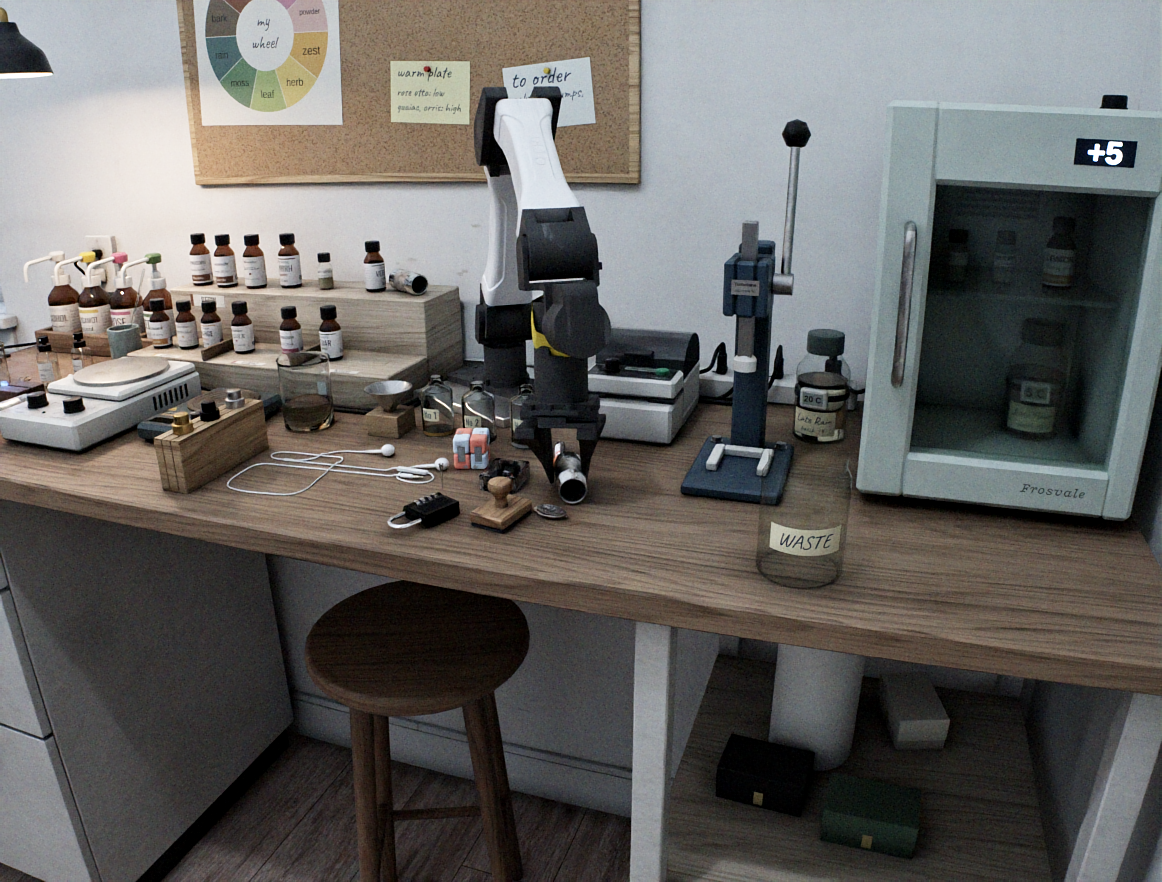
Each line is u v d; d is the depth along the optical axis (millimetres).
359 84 1379
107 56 1533
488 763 1199
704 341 1348
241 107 1461
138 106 1546
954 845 1015
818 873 988
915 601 755
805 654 1102
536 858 1595
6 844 1408
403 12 1317
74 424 1093
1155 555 870
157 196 1596
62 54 1565
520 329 1242
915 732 1174
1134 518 953
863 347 1272
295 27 1381
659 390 1108
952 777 1128
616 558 843
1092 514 861
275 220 1527
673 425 1117
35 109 1628
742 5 1172
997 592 764
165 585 1480
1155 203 757
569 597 808
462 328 1475
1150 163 744
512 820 1483
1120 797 726
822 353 1087
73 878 1365
